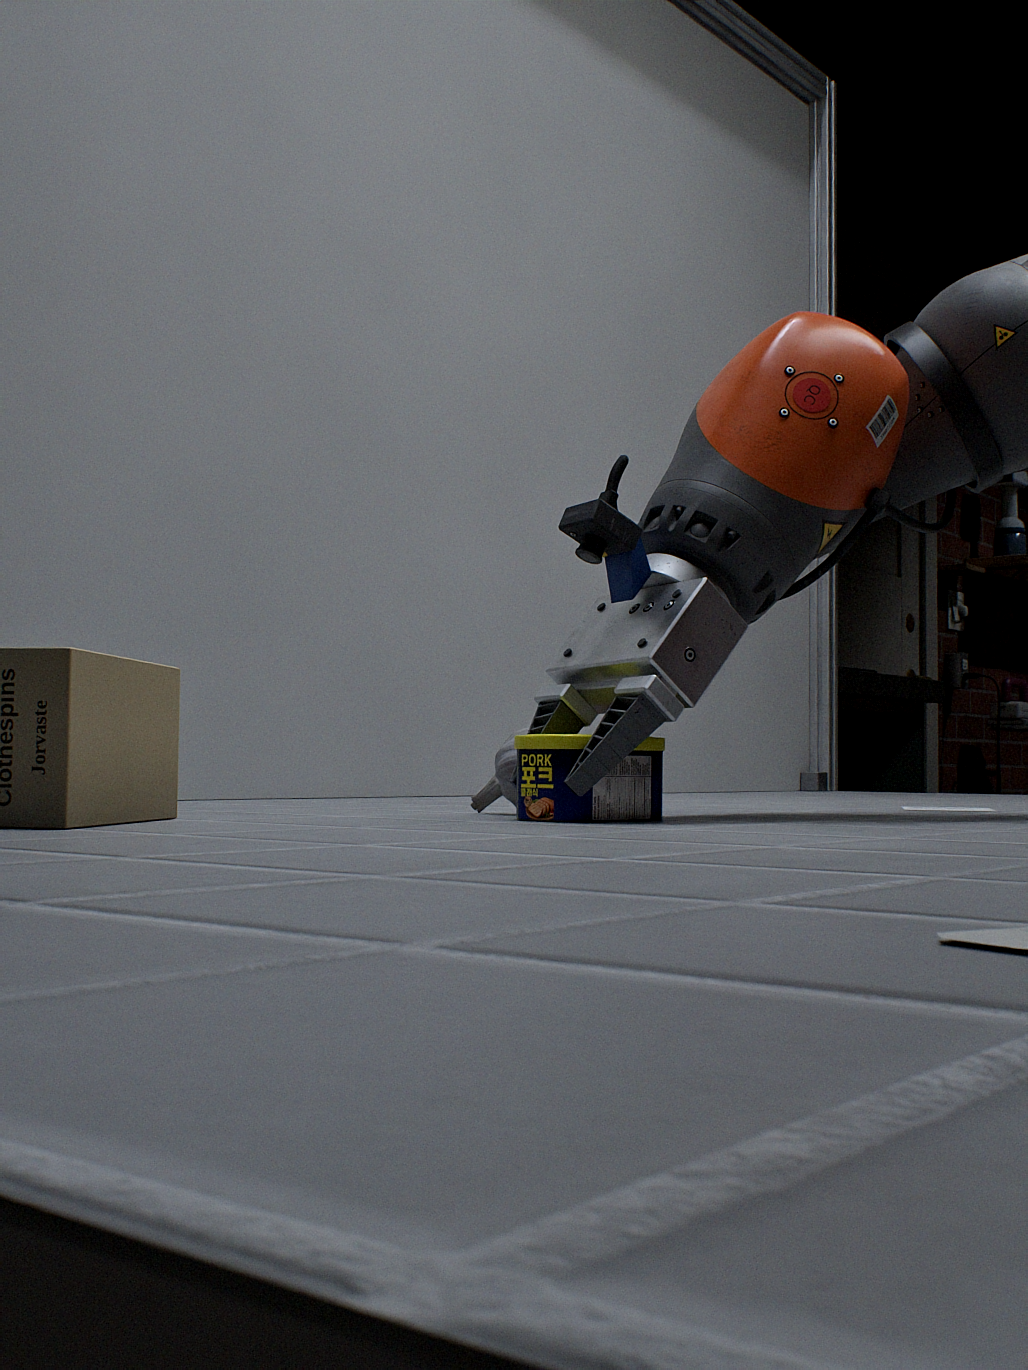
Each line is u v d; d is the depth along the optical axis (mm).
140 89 1237
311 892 376
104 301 1203
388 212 1469
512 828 768
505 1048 172
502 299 1607
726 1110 142
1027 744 4848
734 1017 194
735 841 656
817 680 2131
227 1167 120
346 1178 117
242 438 1314
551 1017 193
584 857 531
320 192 1397
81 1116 137
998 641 4677
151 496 1235
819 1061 166
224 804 1153
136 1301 102
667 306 1866
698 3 1904
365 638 1428
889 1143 130
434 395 1516
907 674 4143
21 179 1146
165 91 1257
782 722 2071
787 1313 89
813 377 926
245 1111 139
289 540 1355
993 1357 83
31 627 1143
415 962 245
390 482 1461
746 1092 150
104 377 1201
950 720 4369
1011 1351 84
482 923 306
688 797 1590
